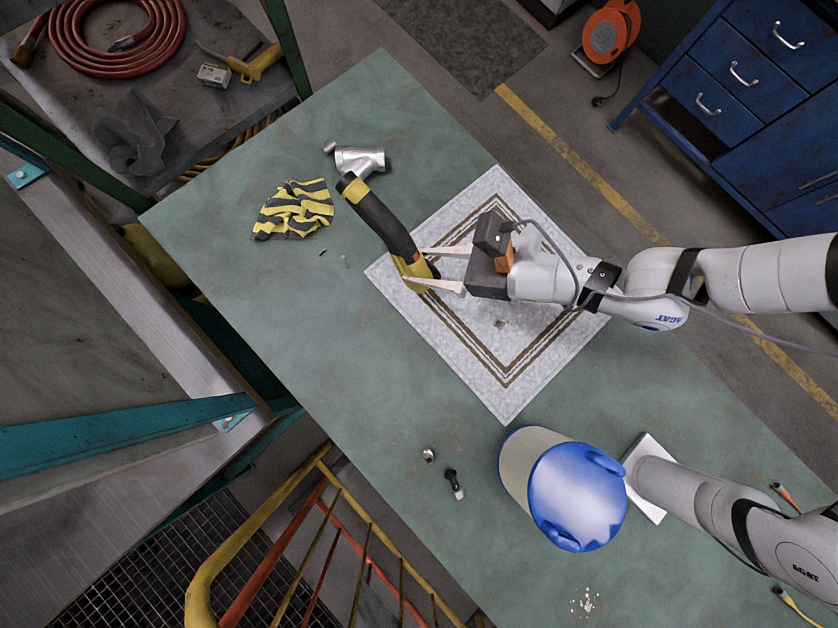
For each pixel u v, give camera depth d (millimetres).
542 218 751
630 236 1730
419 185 746
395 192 738
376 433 646
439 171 756
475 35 1870
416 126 772
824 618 652
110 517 585
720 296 329
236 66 791
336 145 733
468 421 664
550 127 1808
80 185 1077
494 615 607
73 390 340
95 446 299
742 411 713
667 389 708
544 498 472
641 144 1836
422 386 668
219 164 717
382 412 653
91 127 759
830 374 1683
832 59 1110
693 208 1791
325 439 1438
